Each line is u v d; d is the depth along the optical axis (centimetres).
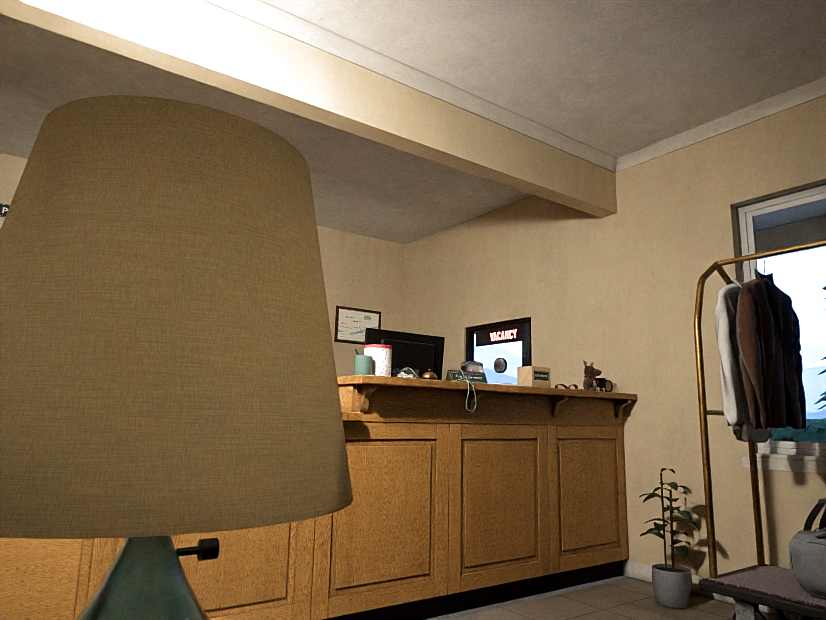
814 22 252.6
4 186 397.4
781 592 235.9
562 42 269.6
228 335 36.1
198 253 36.7
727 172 330.7
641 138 358.8
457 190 446.7
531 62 285.2
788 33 260.1
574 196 363.2
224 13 242.2
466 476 286.4
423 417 275.4
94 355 32.9
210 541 45.9
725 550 307.0
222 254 37.5
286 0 246.3
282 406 37.5
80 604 188.4
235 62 242.1
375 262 566.4
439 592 268.0
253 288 38.2
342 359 531.3
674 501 312.4
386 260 574.4
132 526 30.6
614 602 298.0
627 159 381.9
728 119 329.9
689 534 323.2
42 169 38.5
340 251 545.1
